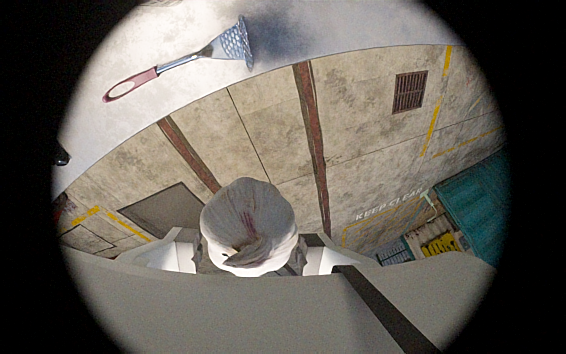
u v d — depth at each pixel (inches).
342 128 59.41
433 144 77.05
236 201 3.15
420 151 78.68
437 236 172.69
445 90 53.17
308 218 98.81
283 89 45.60
